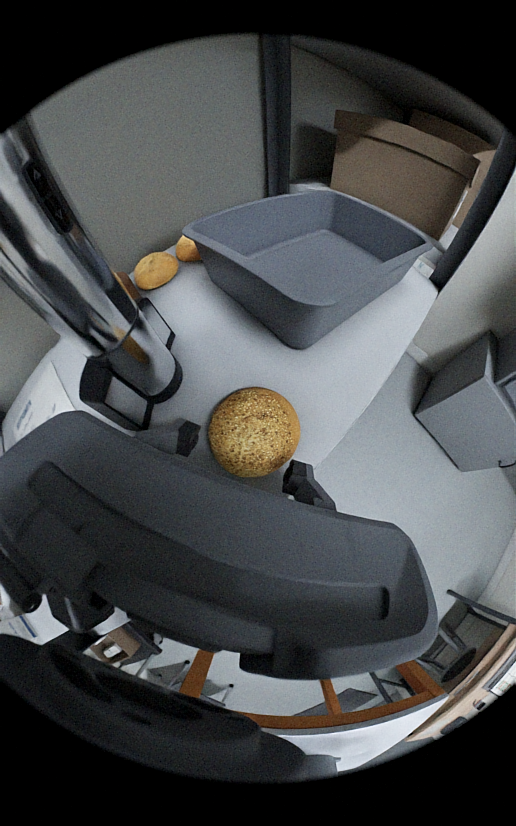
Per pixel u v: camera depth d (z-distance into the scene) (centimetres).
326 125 17.3
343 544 6.9
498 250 30.8
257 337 21.4
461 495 89.0
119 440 8.2
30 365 22.8
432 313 86.9
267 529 6.9
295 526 7.3
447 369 93.2
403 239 19.5
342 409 18.6
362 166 18.8
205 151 17.0
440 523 85.6
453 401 72.5
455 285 63.3
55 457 5.7
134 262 27.9
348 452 104.1
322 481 100.2
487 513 80.7
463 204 20.4
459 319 73.7
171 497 6.8
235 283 19.0
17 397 21.5
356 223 23.3
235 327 22.0
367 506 94.4
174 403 19.5
